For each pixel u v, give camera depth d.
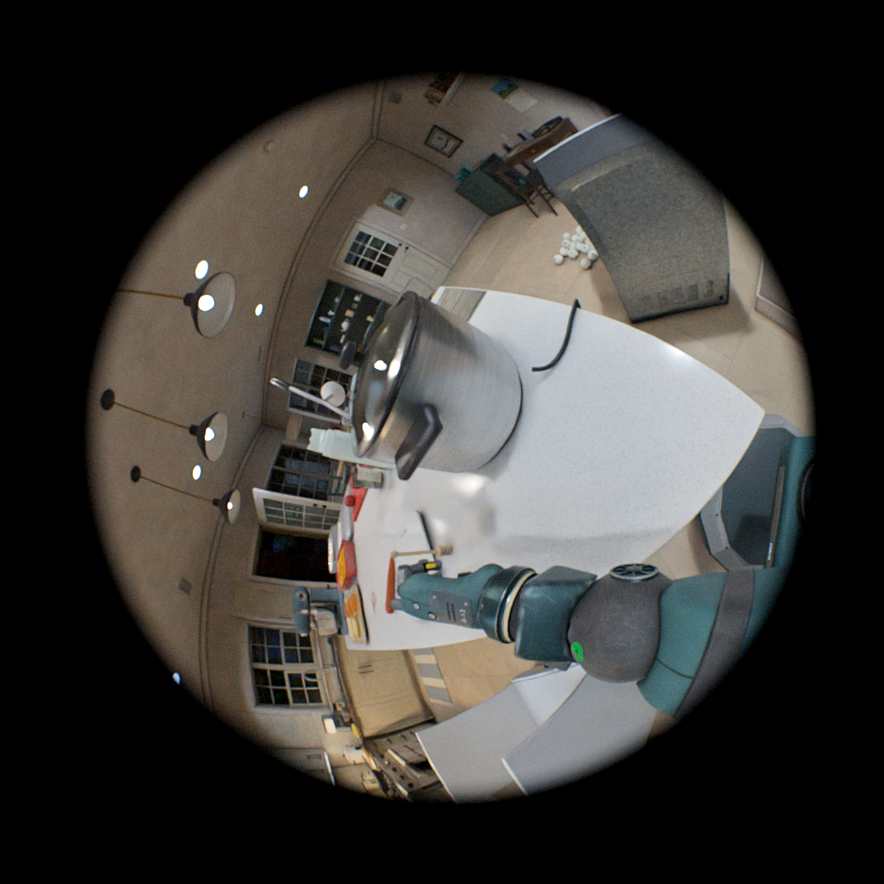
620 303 0.872
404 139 1.151
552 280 1.343
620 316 0.877
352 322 3.364
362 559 0.772
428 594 0.154
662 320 0.661
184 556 0.894
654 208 0.220
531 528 0.231
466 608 0.133
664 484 0.124
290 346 3.170
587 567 0.162
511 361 0.279
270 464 3.291
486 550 0.277
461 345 0.217
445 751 0.240
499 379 0.245
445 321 0.217
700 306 0.451
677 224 0.213
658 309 0.633
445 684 1.193
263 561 3.797
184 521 1.021
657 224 0.268
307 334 3.003
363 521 0.838
